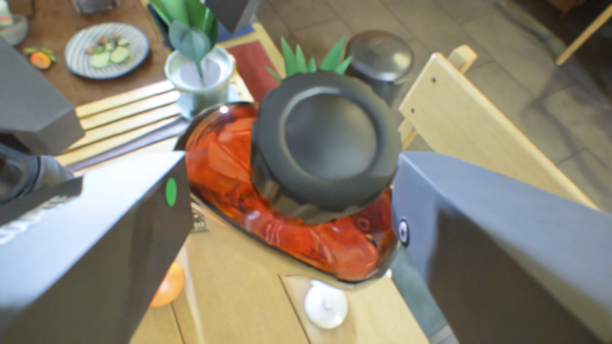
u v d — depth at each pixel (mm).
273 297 445
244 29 1651
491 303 54
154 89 913
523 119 1565
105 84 1053
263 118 66
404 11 1887
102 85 1050
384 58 1134
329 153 65
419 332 439
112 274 58
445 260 70
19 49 1094
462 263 63
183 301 434
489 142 535
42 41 1119
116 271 60
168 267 85
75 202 67
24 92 77
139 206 69
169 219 86
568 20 1968
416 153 100
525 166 498
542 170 478
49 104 79
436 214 74
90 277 52
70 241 53
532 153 484
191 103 807
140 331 414
